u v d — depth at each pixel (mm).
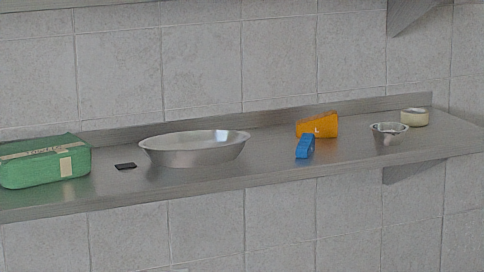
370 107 1694
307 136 1452
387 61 1689
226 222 1651
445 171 1814
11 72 1428
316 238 1736
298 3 1587
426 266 1859
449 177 1819
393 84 1712
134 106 1523
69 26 1444
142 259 1606
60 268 1551
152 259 1614
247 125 1606
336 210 1736
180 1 1504
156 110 1541
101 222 1557
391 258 1819
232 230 1660
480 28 1751
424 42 1710
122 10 1471
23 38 1424
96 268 1576
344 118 1662
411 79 1721
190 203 1612
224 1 1534
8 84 1431
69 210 1263
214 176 1352
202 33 1534
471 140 1511
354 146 1489
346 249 1769
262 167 1390
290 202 1691
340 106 1668
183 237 1625
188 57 1536
